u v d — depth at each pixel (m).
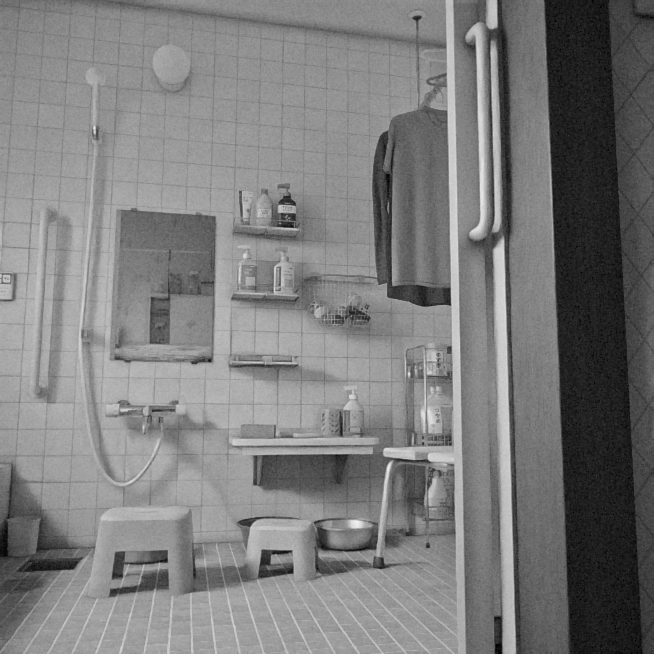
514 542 0.884
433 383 2.830
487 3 1.015
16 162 2.566
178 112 2.732
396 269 2.350
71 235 2.578
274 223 2.763
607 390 0.812
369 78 2.943
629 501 0.799
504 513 0.908
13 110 2.588
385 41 2.983
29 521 2.315
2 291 2.474
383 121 2.931
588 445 0.797
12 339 2.484
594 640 0.767
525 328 0.881
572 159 0.842
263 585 1.945
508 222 0.939
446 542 2.585
